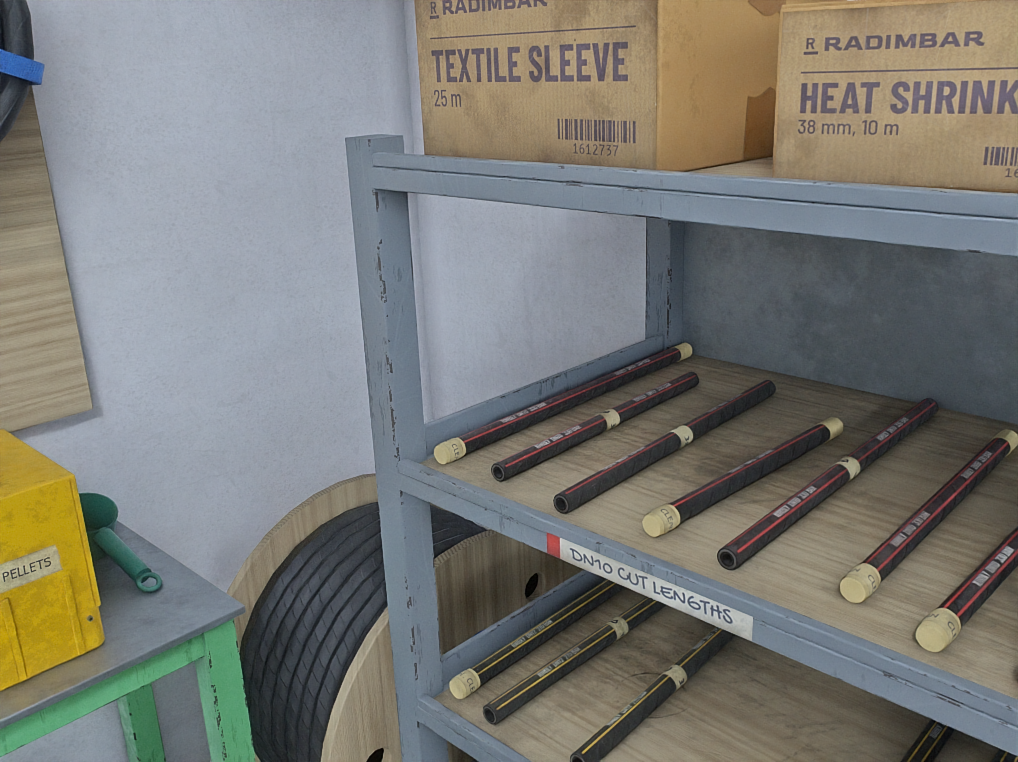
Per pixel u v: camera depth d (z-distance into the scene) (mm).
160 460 1389
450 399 1711
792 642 675
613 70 697
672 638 1149
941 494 818
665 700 1041
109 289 1286
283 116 1421
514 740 990
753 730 990
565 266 1436
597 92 713
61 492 972
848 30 581
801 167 620
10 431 1212
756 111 748
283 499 1559
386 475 979
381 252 893
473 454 988
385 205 885
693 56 686
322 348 1555
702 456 960
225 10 1325
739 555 746
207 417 1430
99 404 1308
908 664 618
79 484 1310
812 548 779
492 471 926
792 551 776
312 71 1441
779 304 1168
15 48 1048
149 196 1300
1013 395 1003
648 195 663
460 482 906
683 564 763
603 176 686
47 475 978
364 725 1212
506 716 1027
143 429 1361
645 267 1333
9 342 1190
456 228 1584
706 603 721
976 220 517
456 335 1654
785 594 716
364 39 1495
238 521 1506
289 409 1532
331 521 1460
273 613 1357
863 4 573
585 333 1443
